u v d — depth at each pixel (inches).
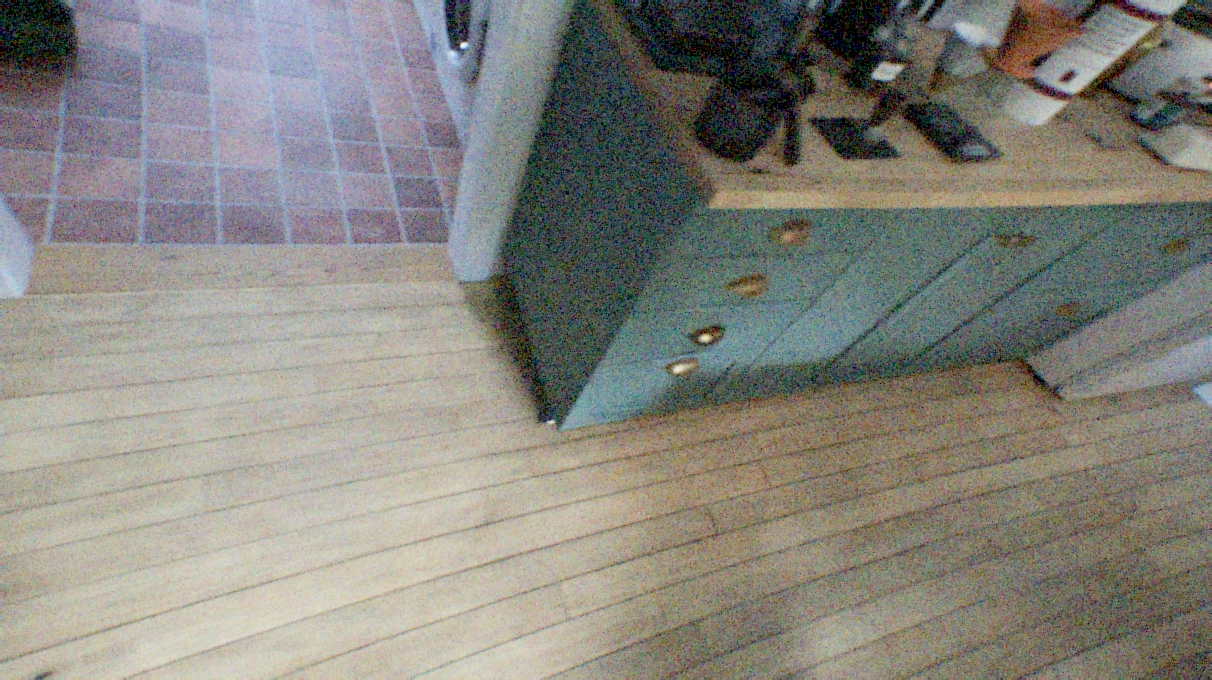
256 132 74.10
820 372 69.02
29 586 43.42
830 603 60.87
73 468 47.86
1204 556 82.43
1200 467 93.67
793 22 39.70
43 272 56.00
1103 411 95.26
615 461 62.32
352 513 51.33
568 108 50.12
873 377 76.45
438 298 67.69
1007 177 46.64
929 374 88.03
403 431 56.95
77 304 55.24
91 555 45.09
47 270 56.20
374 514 51.80
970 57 48.27
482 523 54.15
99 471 48.16
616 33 42.30
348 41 91.03
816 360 65.65
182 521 47.62
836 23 50.34
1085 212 54.44
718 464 66.37
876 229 45.12
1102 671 67.01
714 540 60.66
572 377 53.50
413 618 48.24
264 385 55.59
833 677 56.62
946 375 89.11
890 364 75.17
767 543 62.48
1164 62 62.45
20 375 50.70
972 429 83.63
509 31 48.13
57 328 53.58
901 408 81.72
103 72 72.07
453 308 67.52
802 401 76.54
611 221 44.87
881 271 52.19
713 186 33.91
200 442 51.25
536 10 46.70
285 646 44.97
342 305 63.18
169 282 58.79
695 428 68.35
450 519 53.48
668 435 66.53
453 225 69.21
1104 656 68.21
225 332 57.54
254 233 65.19
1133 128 61.02
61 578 44.01
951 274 56.73
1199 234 68.04
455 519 53.61
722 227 38.29
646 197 40.25
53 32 69.57
